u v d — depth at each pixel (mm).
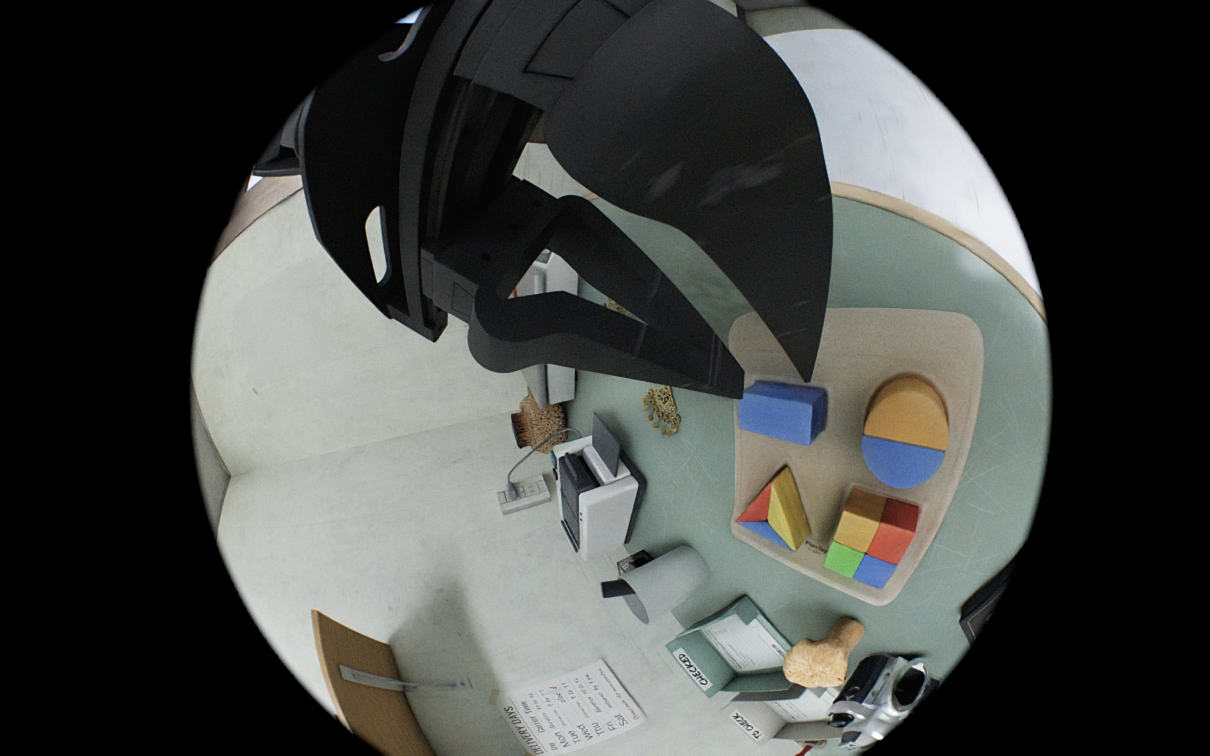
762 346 157
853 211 90
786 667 104
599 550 405
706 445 250
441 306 56
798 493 154
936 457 55
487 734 117
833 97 106
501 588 384
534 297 51
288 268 225
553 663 279
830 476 131
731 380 76
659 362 63
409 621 258
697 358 70
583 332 55
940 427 53
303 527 270
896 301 86
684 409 269
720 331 210
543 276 366
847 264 107
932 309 66
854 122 111
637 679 267
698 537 282
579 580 429
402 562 356
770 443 170
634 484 345
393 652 184
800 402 121
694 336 72
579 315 55
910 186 100
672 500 316
